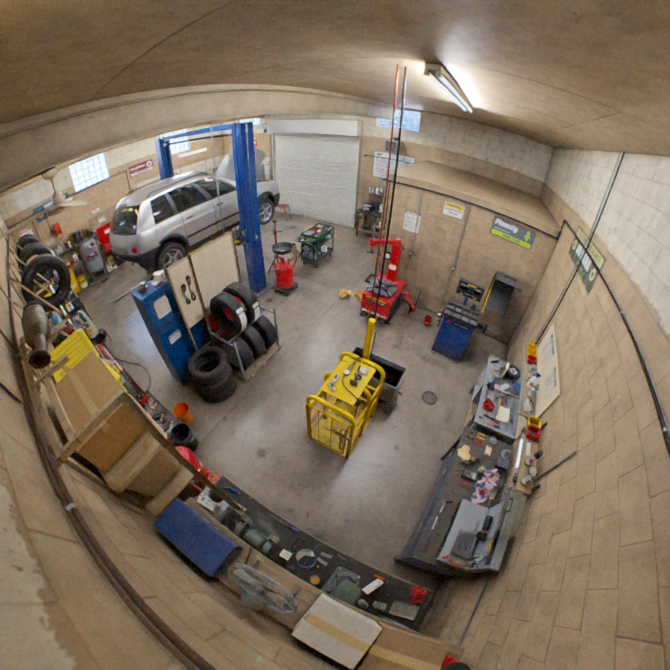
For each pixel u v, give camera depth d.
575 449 1.457
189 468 1.365
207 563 0.962
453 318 4.259
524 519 1.636
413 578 2.324
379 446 3.632
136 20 0.400
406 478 3.288
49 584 0.226
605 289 1.697
